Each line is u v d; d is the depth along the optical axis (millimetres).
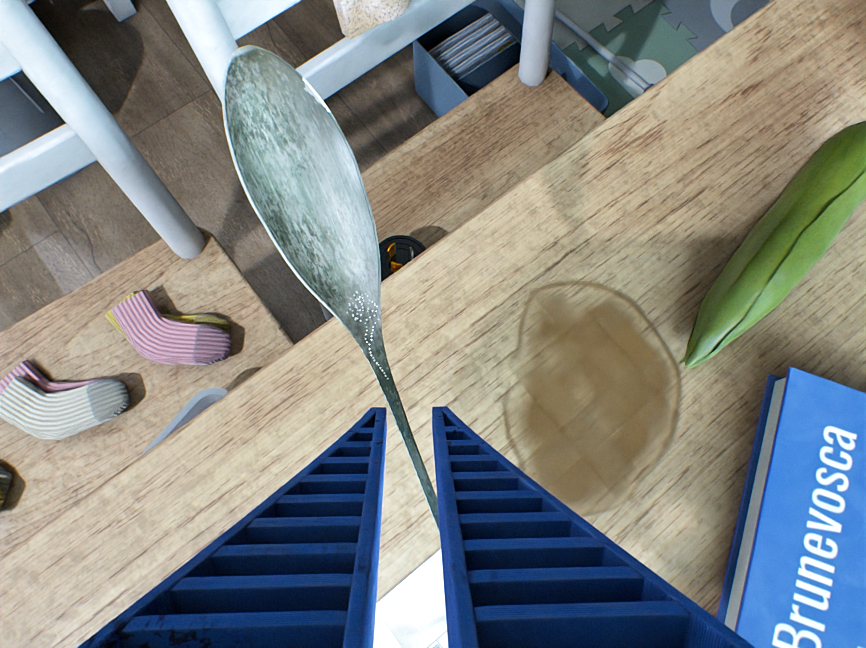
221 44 405
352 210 155
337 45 492
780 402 302
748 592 270
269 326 612
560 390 311
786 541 276
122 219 1122
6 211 1117
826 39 377
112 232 1114
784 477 284
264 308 617
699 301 328
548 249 332
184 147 1166
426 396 308
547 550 97
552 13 618
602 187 344
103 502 288
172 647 79
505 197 339
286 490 115
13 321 1063
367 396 307
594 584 90
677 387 314
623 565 94
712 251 336
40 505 559
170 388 592
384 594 283
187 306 614
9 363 592
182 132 1174
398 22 506
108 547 283
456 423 148
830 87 368
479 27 1148
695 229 339
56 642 272
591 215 339
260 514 107
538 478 299
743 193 346
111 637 78
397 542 289
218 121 1184
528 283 326
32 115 979
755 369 319
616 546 97
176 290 618
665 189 345
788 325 326
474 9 1145
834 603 270
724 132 356
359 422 149
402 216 650
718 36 1275
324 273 160
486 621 81
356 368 310
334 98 1208
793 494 282
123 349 600
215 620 80
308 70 484
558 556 98
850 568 274
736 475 304
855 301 332
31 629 273
